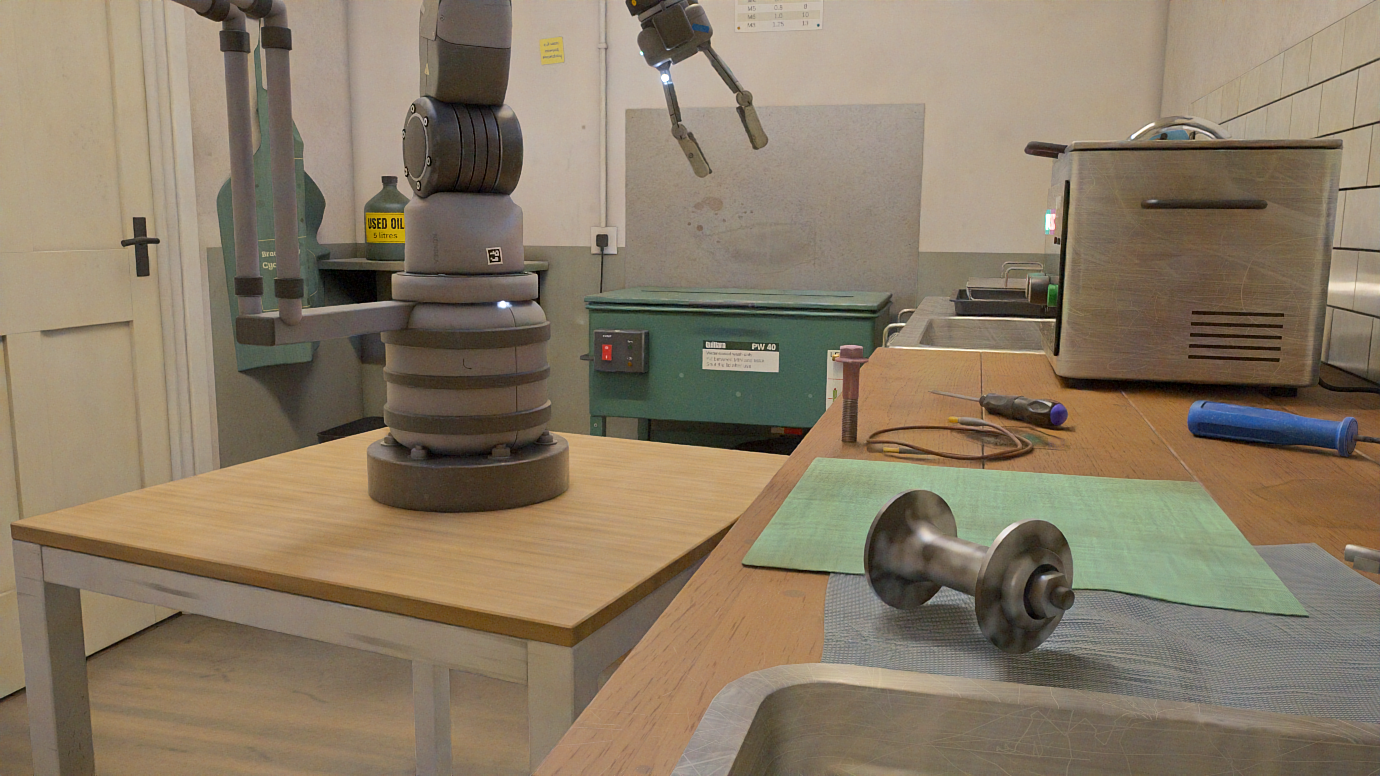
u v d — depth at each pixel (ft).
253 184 2.904
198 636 9.265
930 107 10.153
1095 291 3.906
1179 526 2.153
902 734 1.144
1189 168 3.765
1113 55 9.685
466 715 7.836
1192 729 1.074
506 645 2.512
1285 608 1.699
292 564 2.836
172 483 3.684
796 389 9.058
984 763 1.123
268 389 10.537
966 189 10.183
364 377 12.140
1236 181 3.734
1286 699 1.385
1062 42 9.776
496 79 3.387
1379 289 4.133
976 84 10.018
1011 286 7.368
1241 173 3.726
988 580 1.450
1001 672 1.460
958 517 2.206
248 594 2.839
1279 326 3.767
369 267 10.894
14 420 7.980
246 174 2.882
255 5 2.678
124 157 8.873
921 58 10.106
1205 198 3.767
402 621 2.633
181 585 2.940
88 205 8.597
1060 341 3.998
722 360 9.182
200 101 9.430
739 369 9.156
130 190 8.954
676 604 1.716
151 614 9.431
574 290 11.339
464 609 2.541
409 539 3.066
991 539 2.052
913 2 10.049
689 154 2.760
